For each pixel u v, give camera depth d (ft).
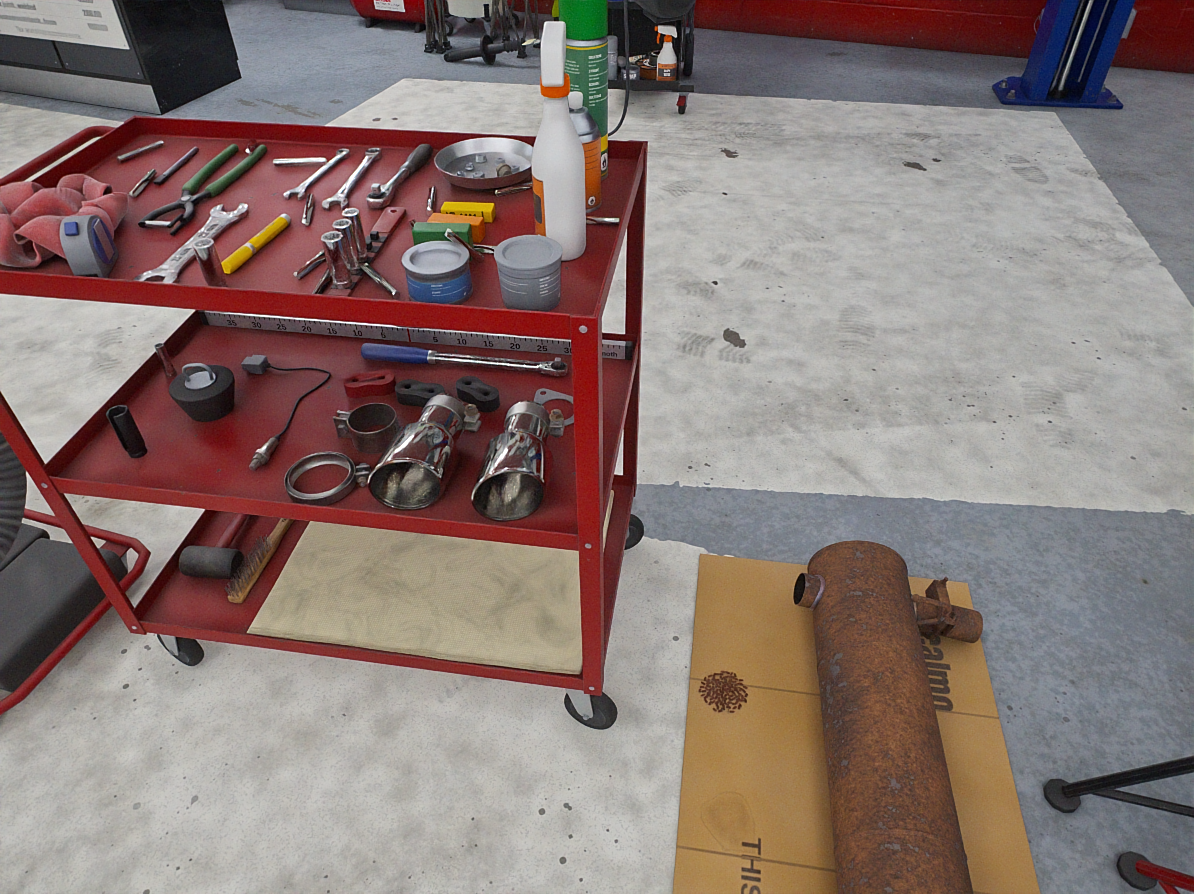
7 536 4.449
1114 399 7.158
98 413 4.337
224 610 4.883
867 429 6.886
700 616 5.434
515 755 4.732
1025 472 6.474
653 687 5.058
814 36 15.390
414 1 15.545
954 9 14.332
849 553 5.111
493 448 3.778
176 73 12.753
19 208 3.360
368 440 4.136
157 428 4.373
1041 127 11.958
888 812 3.892
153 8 12.124
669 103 12.863
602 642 4.209
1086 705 4.938
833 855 4.279
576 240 3.316
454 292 3.071
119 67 12.369
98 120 12.535
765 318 8.186
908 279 8.733
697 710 4.916
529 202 3.784
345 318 3.042
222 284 3.175
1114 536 5.958
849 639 4.661
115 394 4.450
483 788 4.587
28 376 7.564
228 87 13.637
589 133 3.485
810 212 9.950
